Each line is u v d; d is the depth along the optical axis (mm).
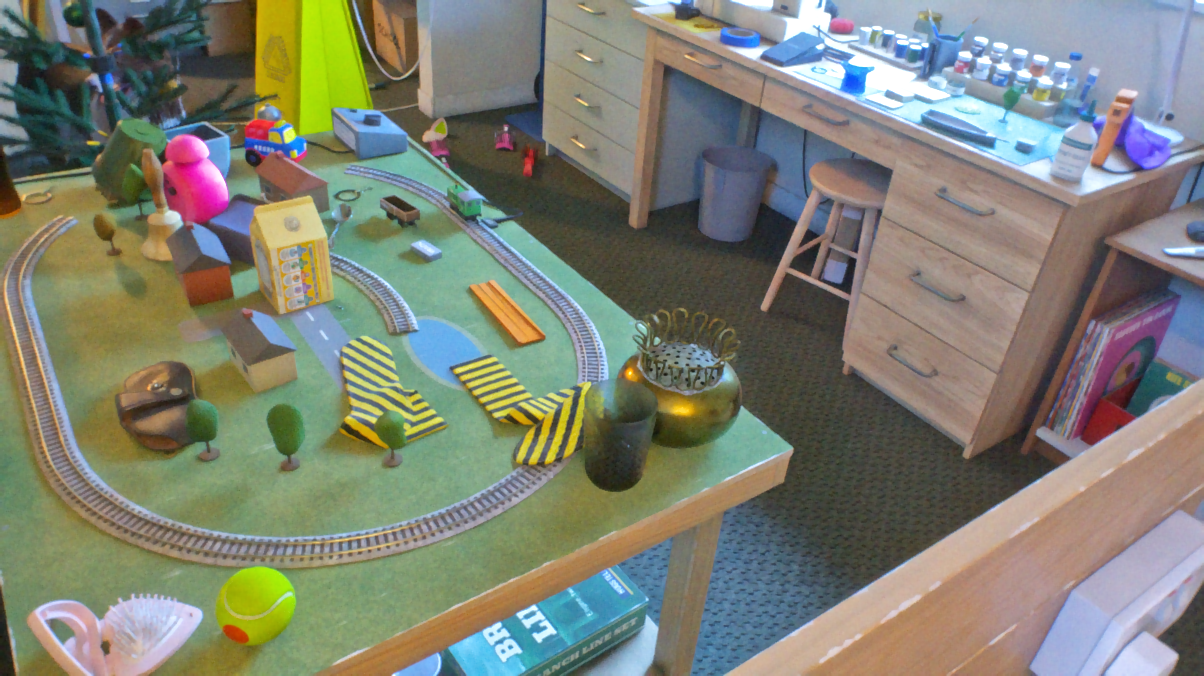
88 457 966
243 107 2164
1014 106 2142
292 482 956
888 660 420
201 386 1081
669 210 3249
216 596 826
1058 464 2189
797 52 2317
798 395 2358
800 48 2330
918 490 2080
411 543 891
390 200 1485
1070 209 1803
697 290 2780
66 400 1042
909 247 2129
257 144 1588
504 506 944
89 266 1292
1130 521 574
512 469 997
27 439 983
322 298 1250
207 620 804
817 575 1840
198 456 979
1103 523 533
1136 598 572
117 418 1022
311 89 3242
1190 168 2123
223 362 1124
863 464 2143
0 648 1567
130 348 1135
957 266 2033
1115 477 494
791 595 1792
